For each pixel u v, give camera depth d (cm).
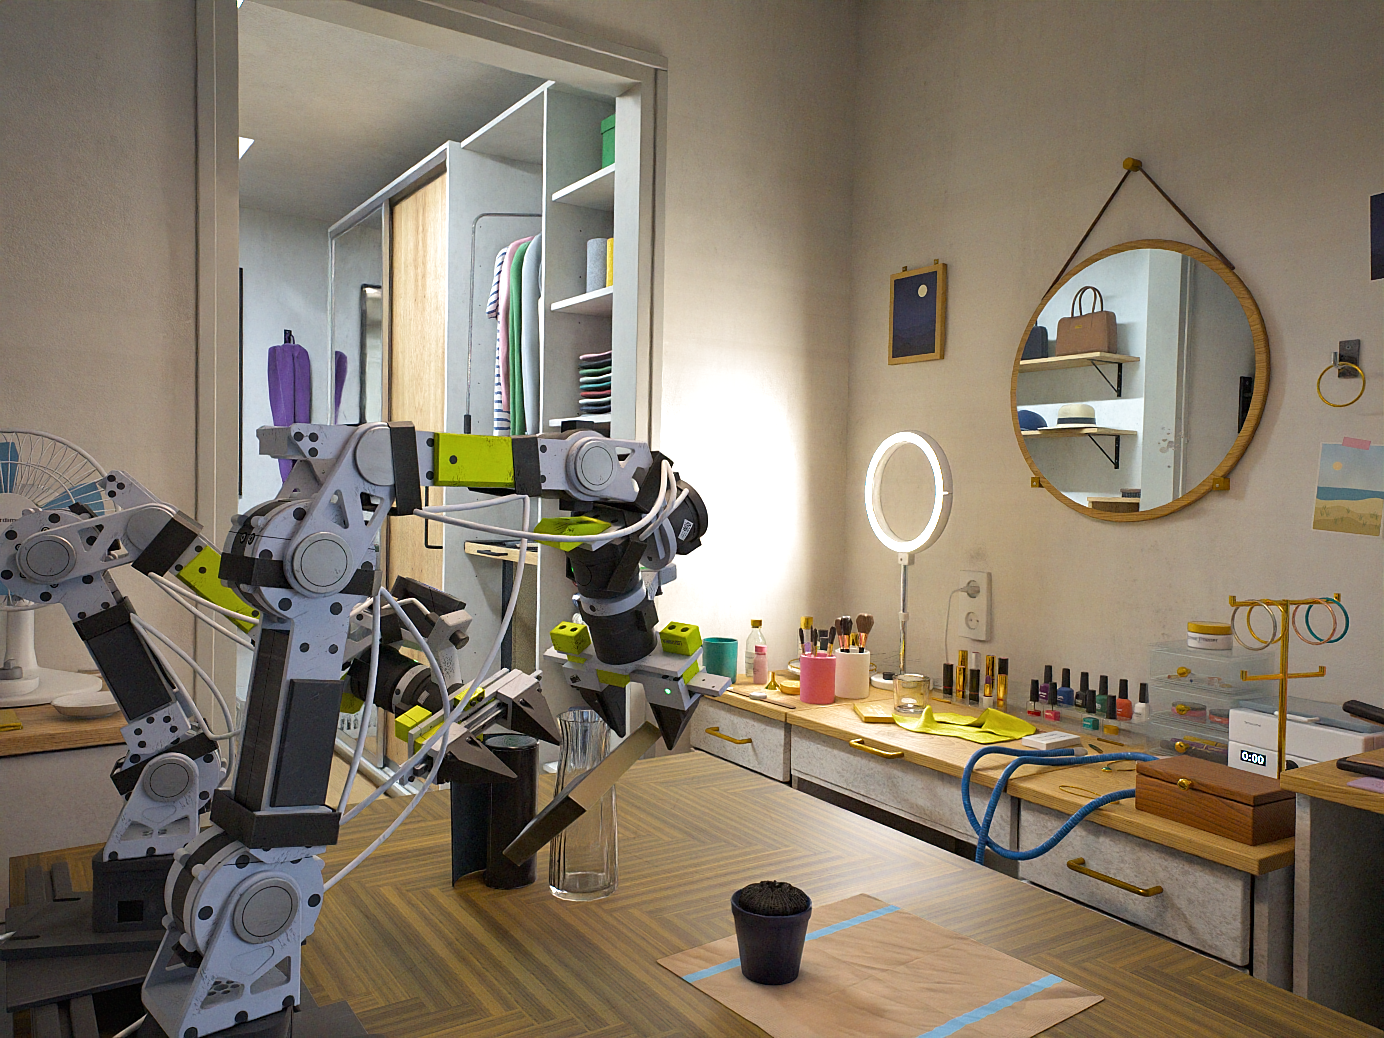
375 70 321.9
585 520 88.8
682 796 160.0
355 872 127.2
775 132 255.4
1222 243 189.0
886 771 185.9
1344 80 172.7
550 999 96.9
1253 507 184.1
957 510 240.1
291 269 501.7
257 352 494.6
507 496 80.1
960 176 239.8
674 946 108.3
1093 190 210.9
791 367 260.6
